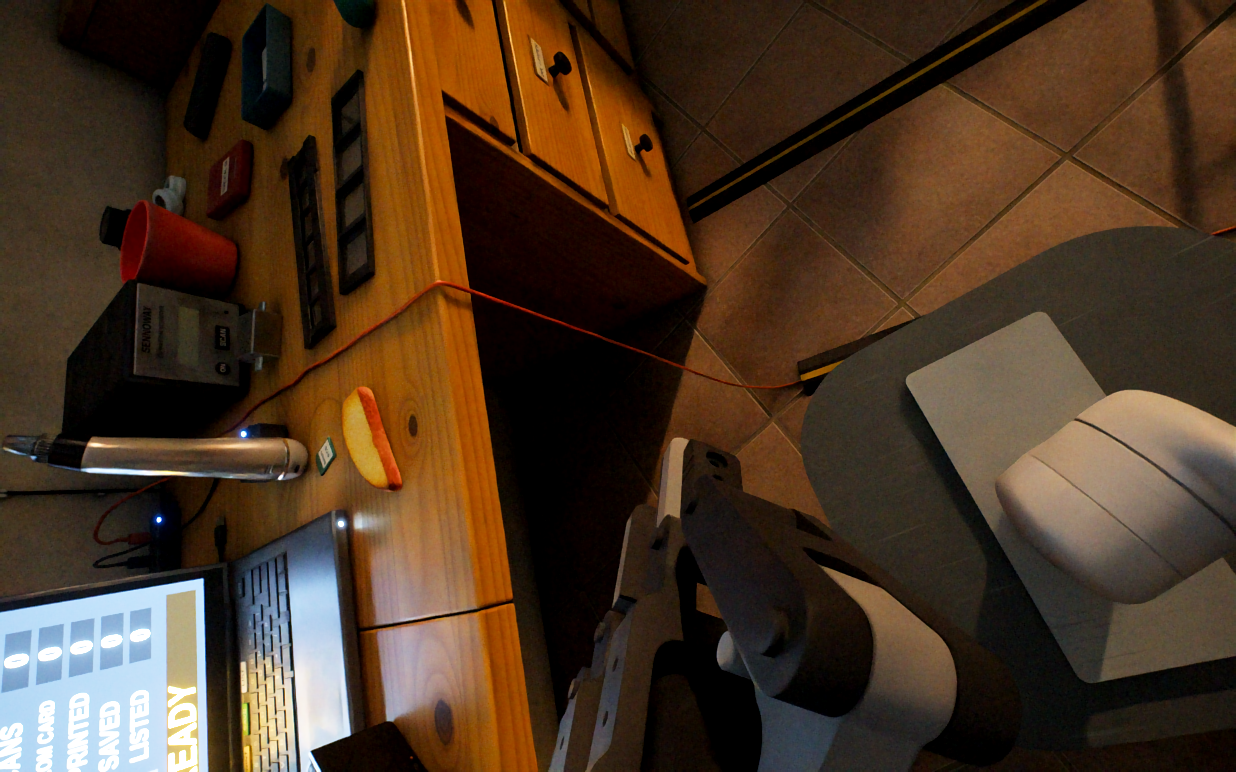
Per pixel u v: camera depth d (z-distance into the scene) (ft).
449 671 1.289
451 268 1.523
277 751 1.609
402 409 1.503
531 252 2.903
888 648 0.168
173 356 1.921
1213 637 1.534
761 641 0.178
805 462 2.270
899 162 3.103
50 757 1.529
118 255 2.789
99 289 2.681
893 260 3.073
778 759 0.194
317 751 1.243
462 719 1.248
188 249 2.133
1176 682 1.590
